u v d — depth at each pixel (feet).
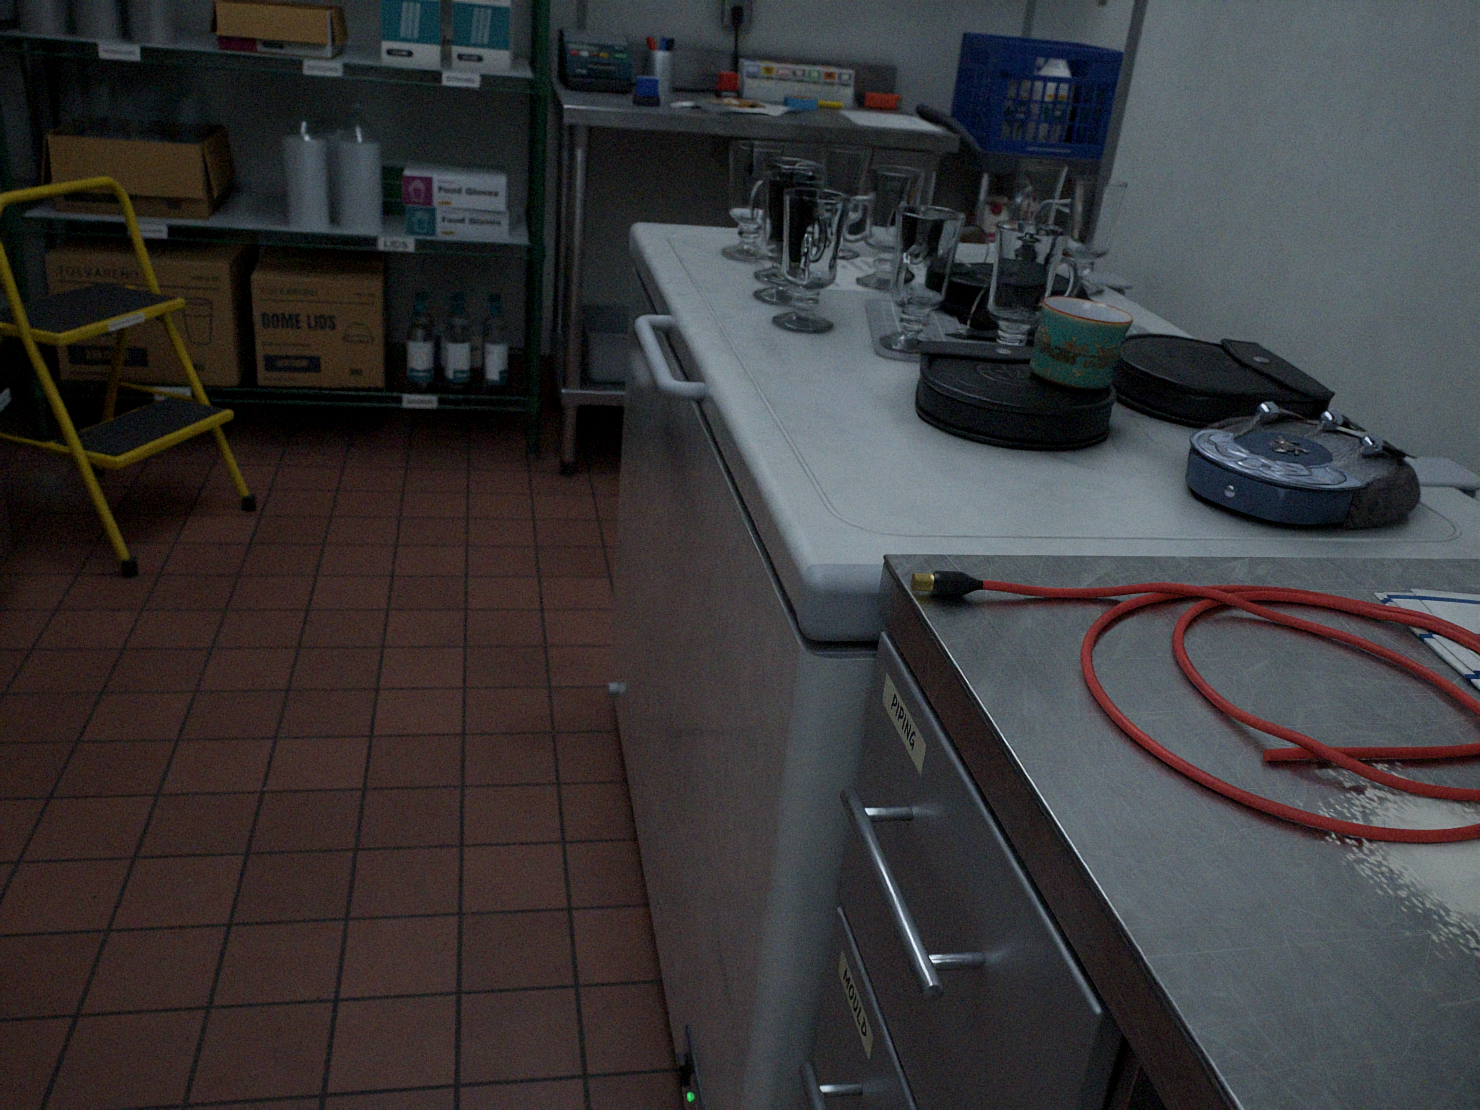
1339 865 1.946
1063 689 2.351
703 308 5.098
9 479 9.802
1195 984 1.683
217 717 7.222
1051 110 10.750
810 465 3.637
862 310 5.307
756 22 11.362
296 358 10.505
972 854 2.306
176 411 9.175
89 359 10.192
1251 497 3.512
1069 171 10.766
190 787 6.635
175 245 10.435
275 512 9.711
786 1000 3.541
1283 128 5.330
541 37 9.674
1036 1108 2.039
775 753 3.379
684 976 4.800
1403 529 3.614
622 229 11.934
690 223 12.020
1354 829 2.003
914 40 11.663
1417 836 2.001
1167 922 1.789
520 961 5.737
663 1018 5.511
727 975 3.994
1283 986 1.695
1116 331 3.939
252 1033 5.236
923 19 11.599
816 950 3.478
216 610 8.299
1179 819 2.015
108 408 9.696
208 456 10.558
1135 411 4.389
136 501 9.659
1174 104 6.163
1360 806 2.095
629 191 11.797
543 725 7.451
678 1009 4.934
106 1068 5.017
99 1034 5.162
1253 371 4.426
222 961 5.574
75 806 6.416
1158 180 6.302
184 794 6.580
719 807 4.141
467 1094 5.062
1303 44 5.206
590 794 6.895
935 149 10.125
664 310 5.325
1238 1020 1.631
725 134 9.795
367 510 9.896
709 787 4.318
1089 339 3.936
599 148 11.588
